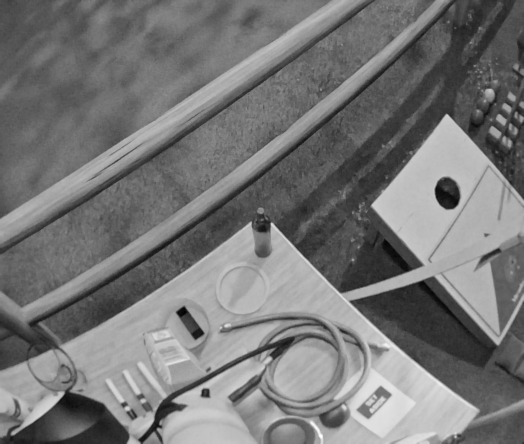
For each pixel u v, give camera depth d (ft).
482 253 1.609
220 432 0.684
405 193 4.720
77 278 3.736
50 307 3.436
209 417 0.806
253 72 3.988
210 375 1.035
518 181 5.242
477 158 5.013
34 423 0.496
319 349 2.096
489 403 2.579
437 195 5.457
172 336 1.714
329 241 5.214
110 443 0.556
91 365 1.988
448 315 3.984
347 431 1.580
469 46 7.836
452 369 3.328
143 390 1.891
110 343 2.147
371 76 5.803
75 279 3.722
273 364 2.015
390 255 4.895
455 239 4.255
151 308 2.382
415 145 6.217
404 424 1.506
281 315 2.274
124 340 2.177
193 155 6.482
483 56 7.568
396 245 4.462
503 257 3.975
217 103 3.800
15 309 3.145
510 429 1.797
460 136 5.259
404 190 4.747
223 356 2.113
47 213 2.948
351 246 5.106
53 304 3.466
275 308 2.361
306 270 2.553
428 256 4.146
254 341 2.188
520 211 4.386
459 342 3.610
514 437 1.492
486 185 4.722
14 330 3.062
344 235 5.250
